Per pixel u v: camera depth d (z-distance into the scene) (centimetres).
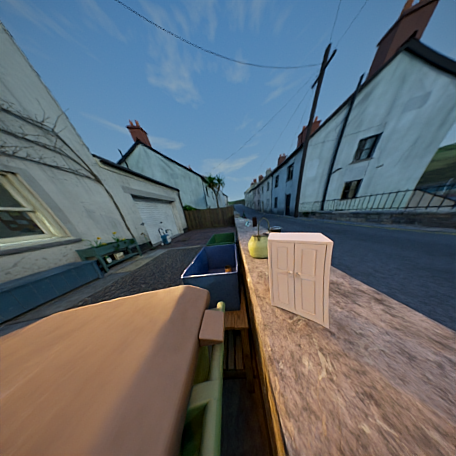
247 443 71.2
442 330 31.3
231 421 75.5
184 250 347.2
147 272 240.3
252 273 50.7
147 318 27.2
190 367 21.6
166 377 19.9
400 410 21.7
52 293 202.2
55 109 283.9
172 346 22.7
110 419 17.1
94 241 280.4
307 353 25.6
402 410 21.7
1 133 226.2
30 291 189.0
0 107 234.1
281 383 22.6
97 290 208.8
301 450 18.9
